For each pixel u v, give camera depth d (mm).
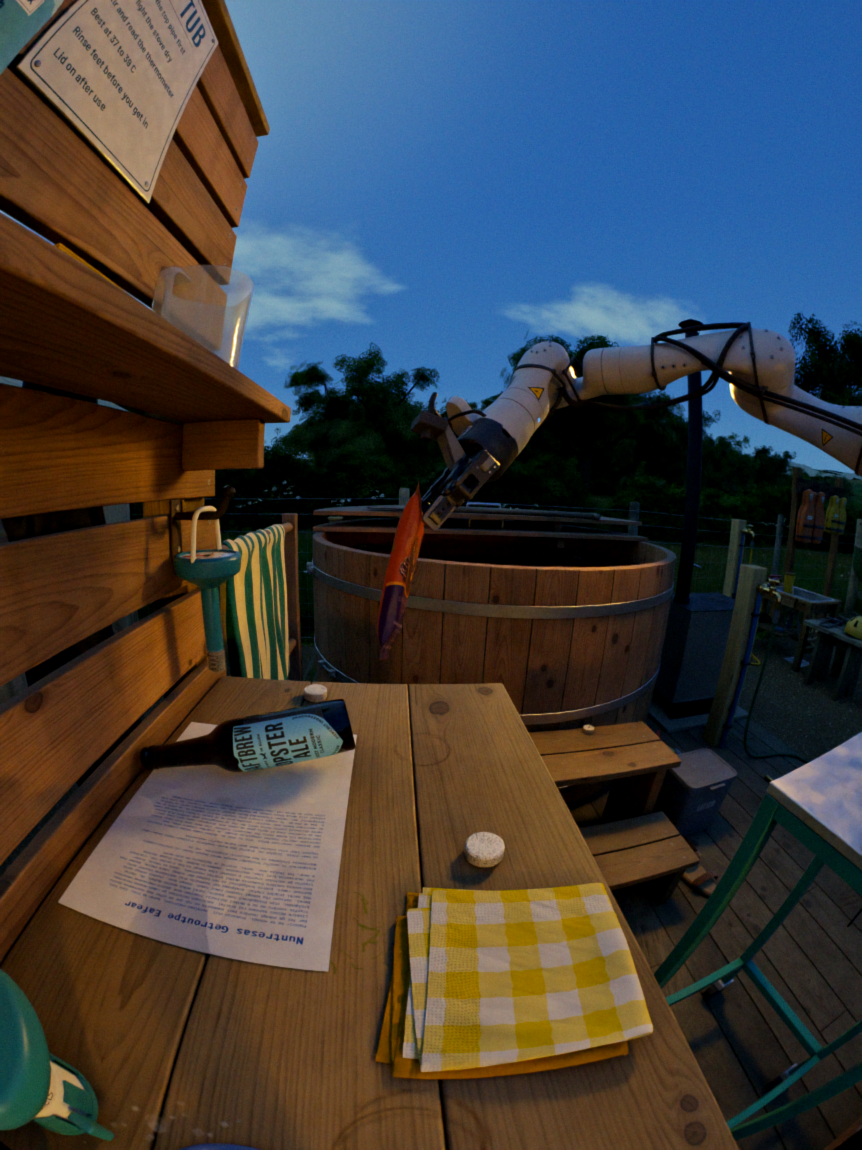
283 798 350
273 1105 80
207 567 431
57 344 152
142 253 294
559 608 1218
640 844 968
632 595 1288
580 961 177
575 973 169
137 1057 81
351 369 9712
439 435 523
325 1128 71
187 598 502
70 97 100
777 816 317
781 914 460
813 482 2955
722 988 499
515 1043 124
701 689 1972
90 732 283
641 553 2066
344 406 12282
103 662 315
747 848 345
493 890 256
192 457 462
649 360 468
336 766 408
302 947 197
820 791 298
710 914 363
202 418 441
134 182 232
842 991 306
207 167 351
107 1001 111
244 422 460
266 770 389
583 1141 54
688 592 2013
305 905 233
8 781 174
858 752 337
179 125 254
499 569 1208
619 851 953
